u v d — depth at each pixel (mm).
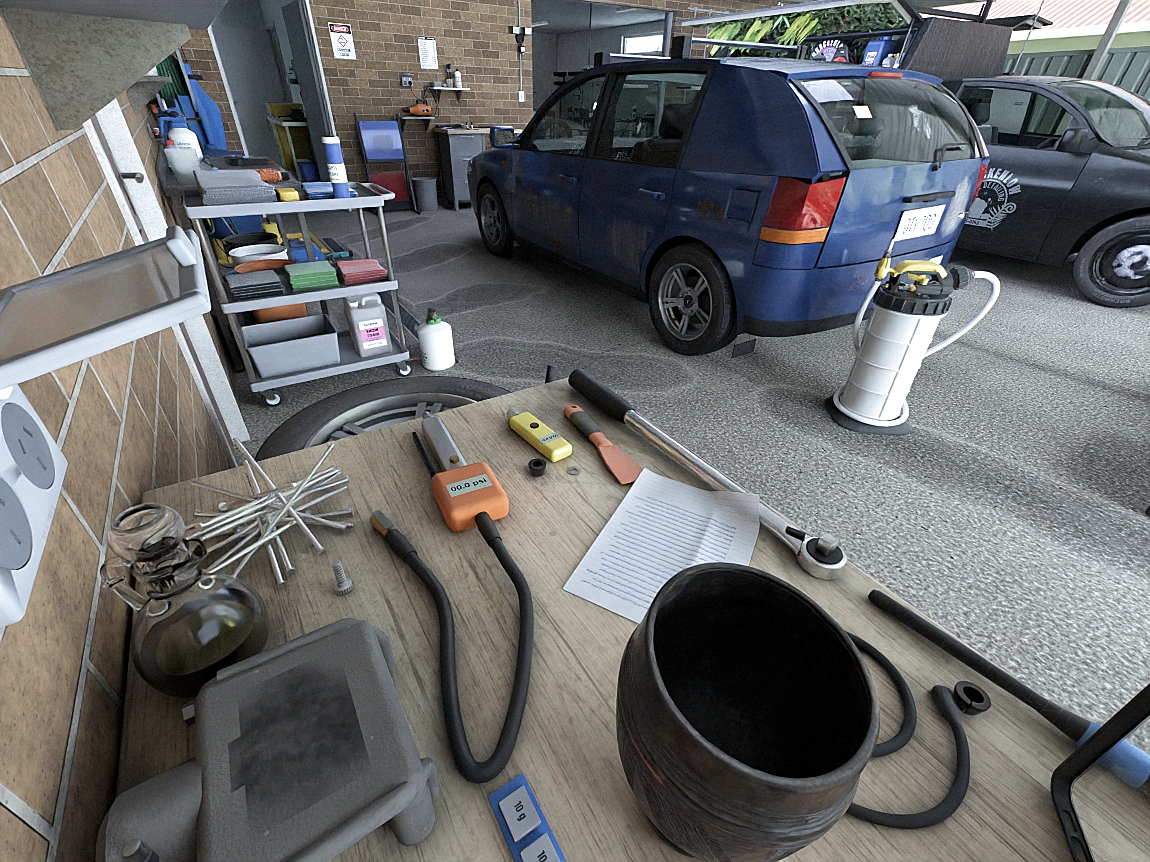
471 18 6215
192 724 378
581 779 351
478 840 322
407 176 6628
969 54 4973
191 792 285
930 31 4538
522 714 379
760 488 2039
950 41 4739
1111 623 1550
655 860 316
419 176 6704
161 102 3135
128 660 435
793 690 313
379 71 5972
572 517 567
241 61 8695
